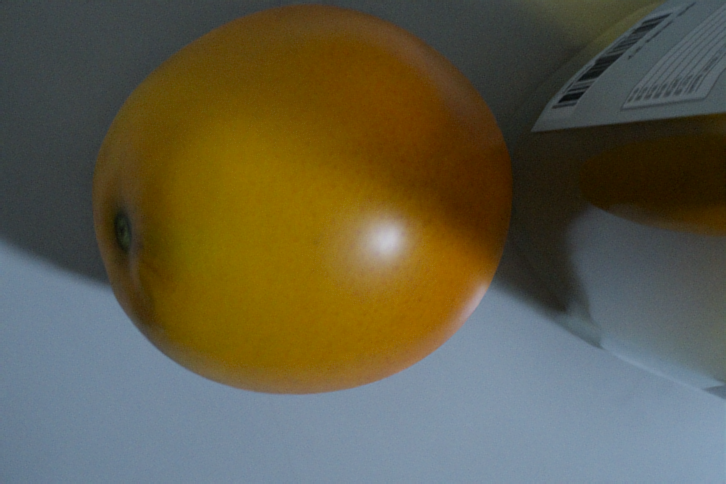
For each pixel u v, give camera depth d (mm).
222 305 169
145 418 229
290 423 233
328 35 176
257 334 171
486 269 186
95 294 226
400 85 173
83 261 225
